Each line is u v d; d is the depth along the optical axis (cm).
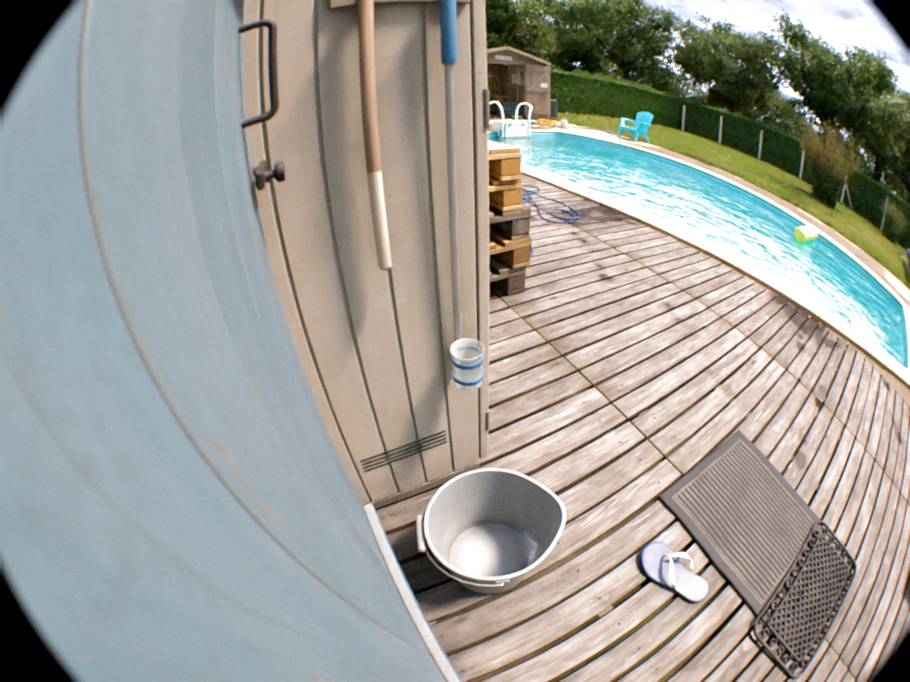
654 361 148.6
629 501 99.7
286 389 32.8
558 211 292.7
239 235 24.7
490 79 1109.7
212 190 17.0
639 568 81.6
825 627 39.4
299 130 44.4
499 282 193.3
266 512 13.5
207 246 15.3
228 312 17.9
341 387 72.7
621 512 97.1
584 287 196.3
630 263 220.0
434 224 63.8
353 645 14.6
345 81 43.0
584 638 67.4
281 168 34.4
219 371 13.9
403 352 75.4
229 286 19.2
